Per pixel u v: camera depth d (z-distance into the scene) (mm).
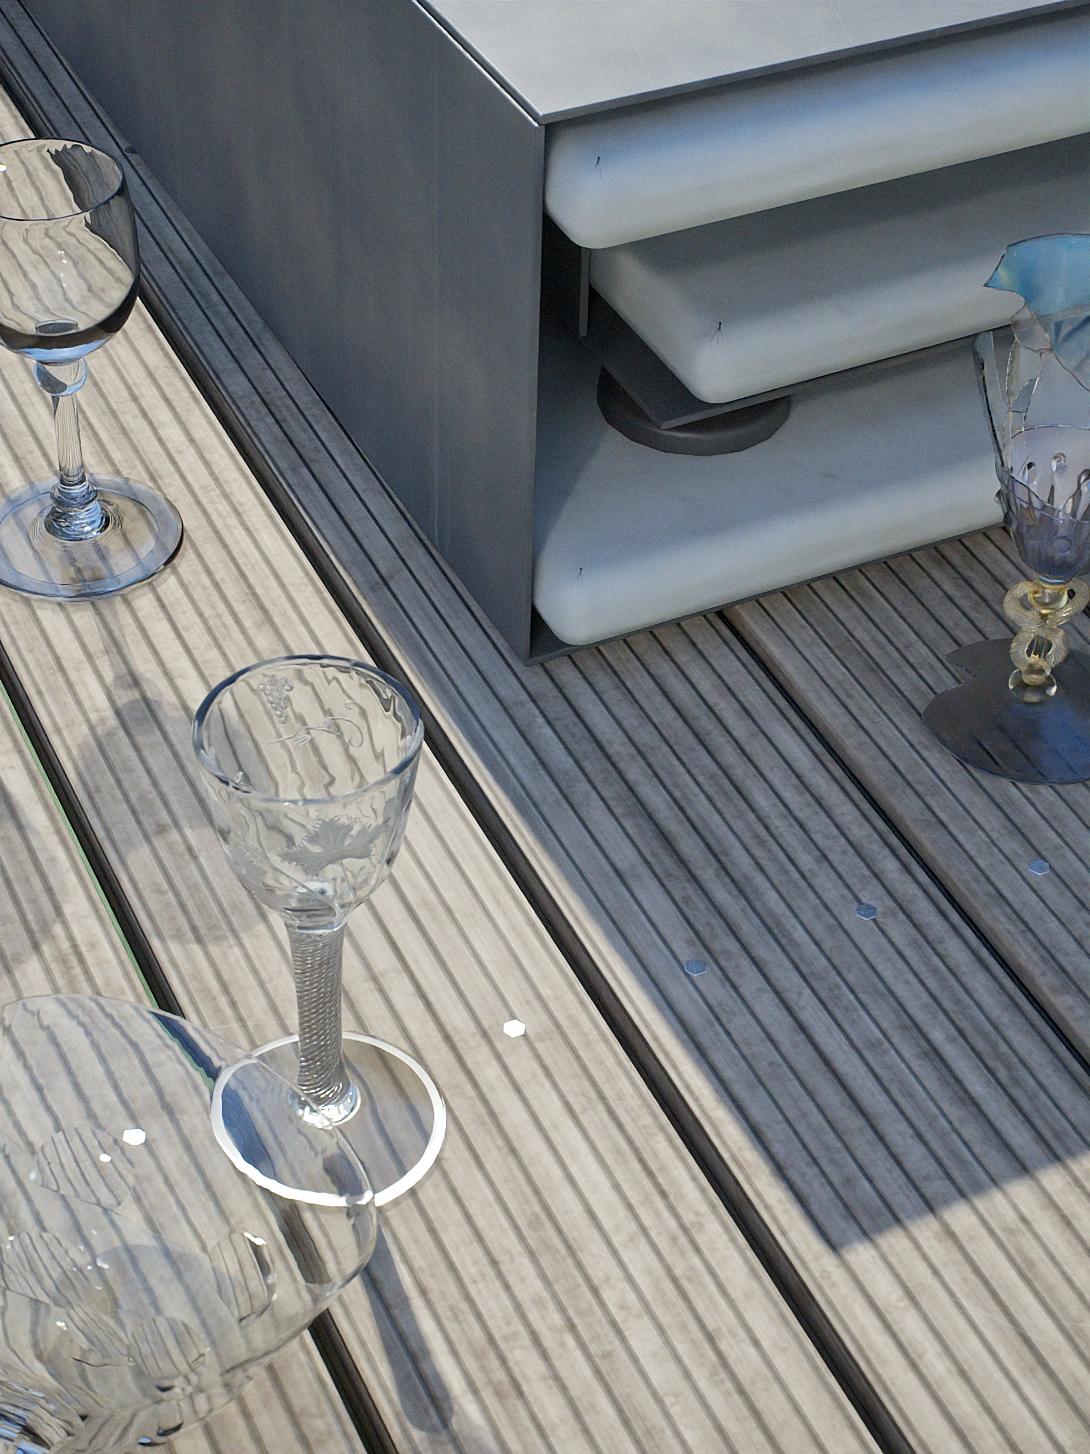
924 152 879
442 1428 729
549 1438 727
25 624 980
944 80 881
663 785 924
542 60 853
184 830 901
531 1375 742
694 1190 792
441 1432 728
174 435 1071
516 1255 773
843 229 975
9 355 1110
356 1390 753
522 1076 824
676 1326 756
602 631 947
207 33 1091
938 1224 785
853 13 883
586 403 1016
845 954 866
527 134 836
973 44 899
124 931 898
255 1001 844
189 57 1121
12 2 1345
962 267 960
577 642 949
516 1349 749
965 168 1009
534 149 834
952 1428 733
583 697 958
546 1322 756
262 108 1055
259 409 1086
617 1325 756
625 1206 787
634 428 992
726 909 880
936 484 988
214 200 1144
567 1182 793
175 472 1053
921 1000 852
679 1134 831
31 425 1074
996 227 978
